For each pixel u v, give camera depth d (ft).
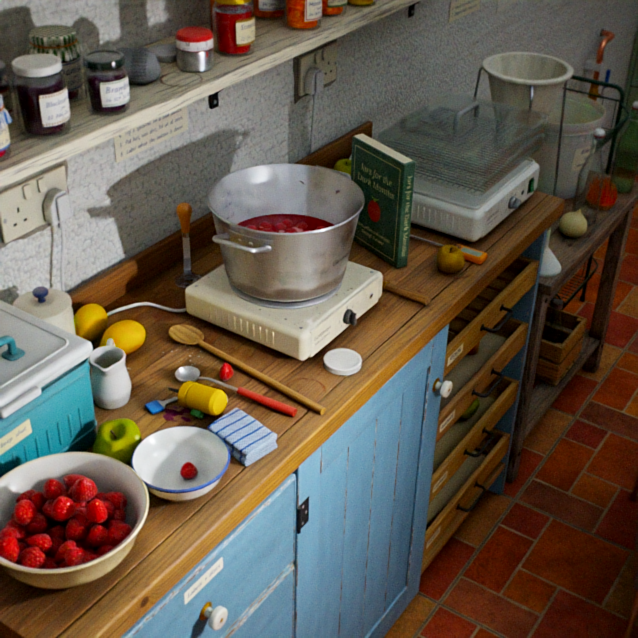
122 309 6.008
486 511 8.864
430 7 8.551
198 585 4.597
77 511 4.210
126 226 6.120
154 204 6.279
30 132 4.547
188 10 5.957
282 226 5.950
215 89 5.278
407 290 6.172
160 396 5.317
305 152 7.601
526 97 7.789
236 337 5.805
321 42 5.993
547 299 8.140
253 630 5.279
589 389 10.427
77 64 4.858
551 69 8.144
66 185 5.519
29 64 4.415
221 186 5.802
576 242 8.554
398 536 6.846
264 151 7.127
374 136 8.455
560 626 7.803
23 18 4.948
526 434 9.113
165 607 4.407
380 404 5.747
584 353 10.228
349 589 6.369
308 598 5.782
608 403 10.232
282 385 5.352
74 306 5.811
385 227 6.465
